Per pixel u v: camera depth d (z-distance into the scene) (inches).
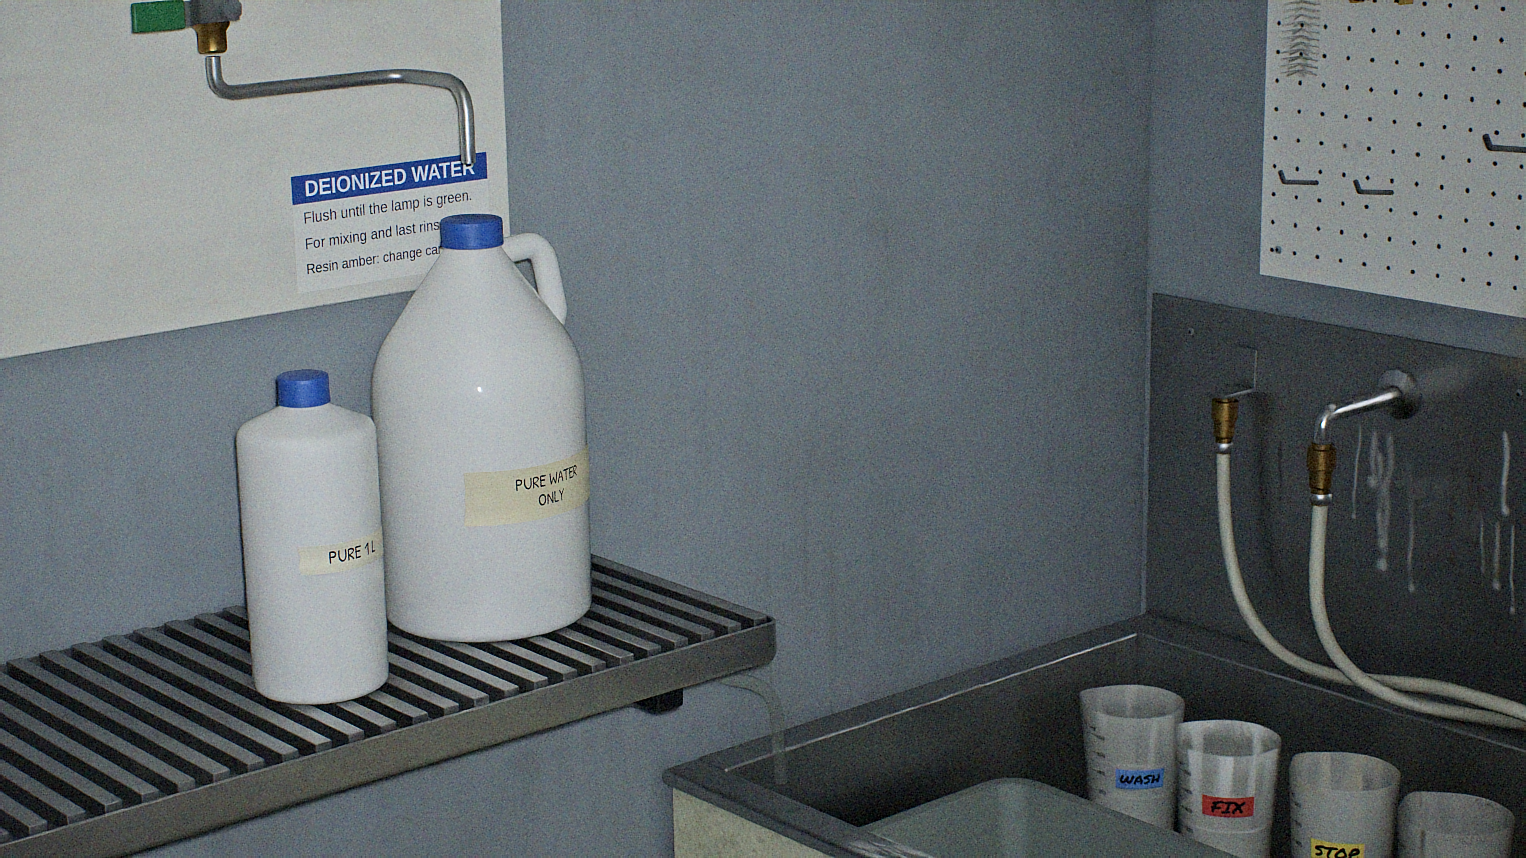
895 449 92.50
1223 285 96.92
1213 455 98.29
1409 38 87.75
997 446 95.91
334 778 64.95
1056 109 94.81
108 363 72.05
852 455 91.18
